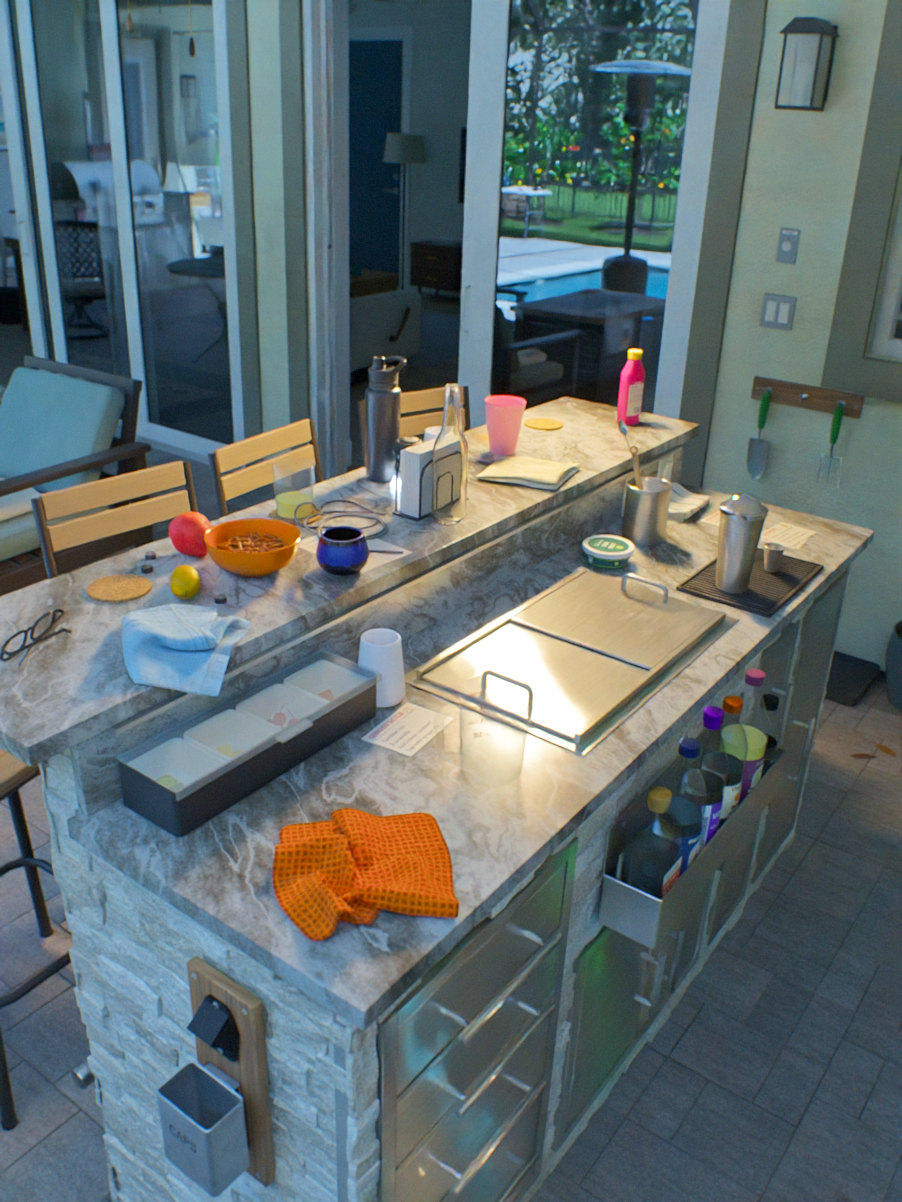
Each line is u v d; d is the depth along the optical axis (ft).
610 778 4.926
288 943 3.878
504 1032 4.942
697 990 7.709
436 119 34.057
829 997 7.679
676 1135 6.577
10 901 8.282
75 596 5.372
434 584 6.229
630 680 5.721
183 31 38.859
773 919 8.425
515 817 4.628
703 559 7.414
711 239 11.842
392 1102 4.165
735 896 8.076
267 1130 4.362
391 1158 4.310
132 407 12.918
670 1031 7.348
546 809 4.689
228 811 4.589
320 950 3.852
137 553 5.908
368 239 37.345
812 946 8.156
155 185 42.976
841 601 8.162
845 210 10.945
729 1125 6.655
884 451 11.528
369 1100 4.020
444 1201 4.938
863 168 10.644
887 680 11.569
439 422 10.246
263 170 15.580
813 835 9.446
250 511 6.575
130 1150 5.545
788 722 7.847
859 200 10.769
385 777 4.868
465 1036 4.221
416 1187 4.620
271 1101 4.375
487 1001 4.683
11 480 11.610
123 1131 5.517
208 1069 4.343
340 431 17.371
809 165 11.009
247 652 5.019
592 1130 6.593
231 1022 4.126
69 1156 6.275
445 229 35.258
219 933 4.016
